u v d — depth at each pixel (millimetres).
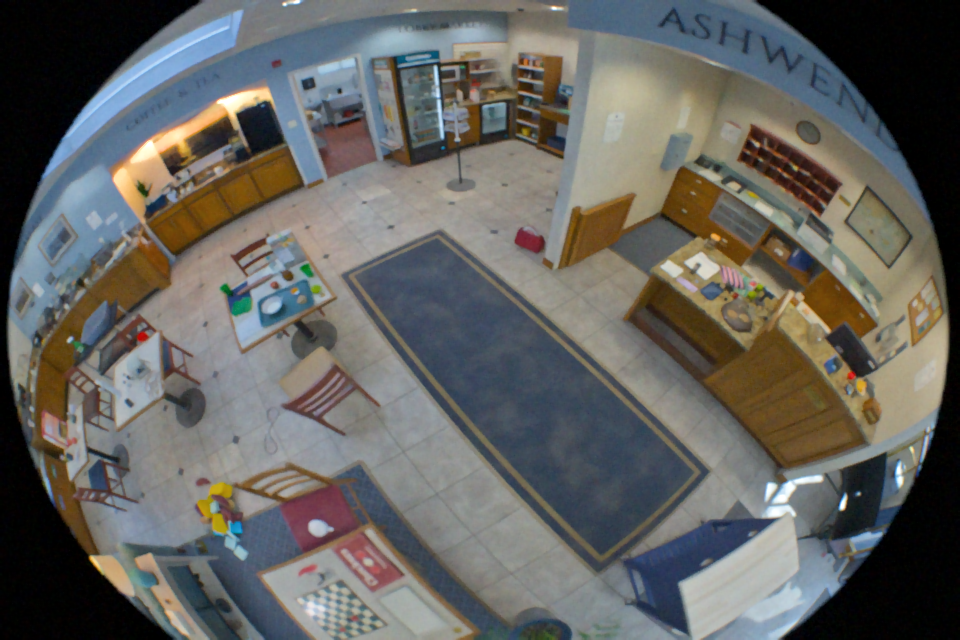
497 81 4279
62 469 1204
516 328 2682
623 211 2775
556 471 2015
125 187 2242
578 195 2300
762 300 1845
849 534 747
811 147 1619
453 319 2748
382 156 4529
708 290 1935
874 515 595
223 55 1484
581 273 3024
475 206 3680
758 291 1937
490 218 3534
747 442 1984
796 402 1476
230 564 1463
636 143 2126
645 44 1217
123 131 1503
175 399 2041
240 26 672
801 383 1396
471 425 2227
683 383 2337
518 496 1924
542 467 2037
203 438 2094
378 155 4492
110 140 1420
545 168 4259
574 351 2544
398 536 1765
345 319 2778
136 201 2572
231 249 3508
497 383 2409
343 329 2717
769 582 688
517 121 4581
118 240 2512
